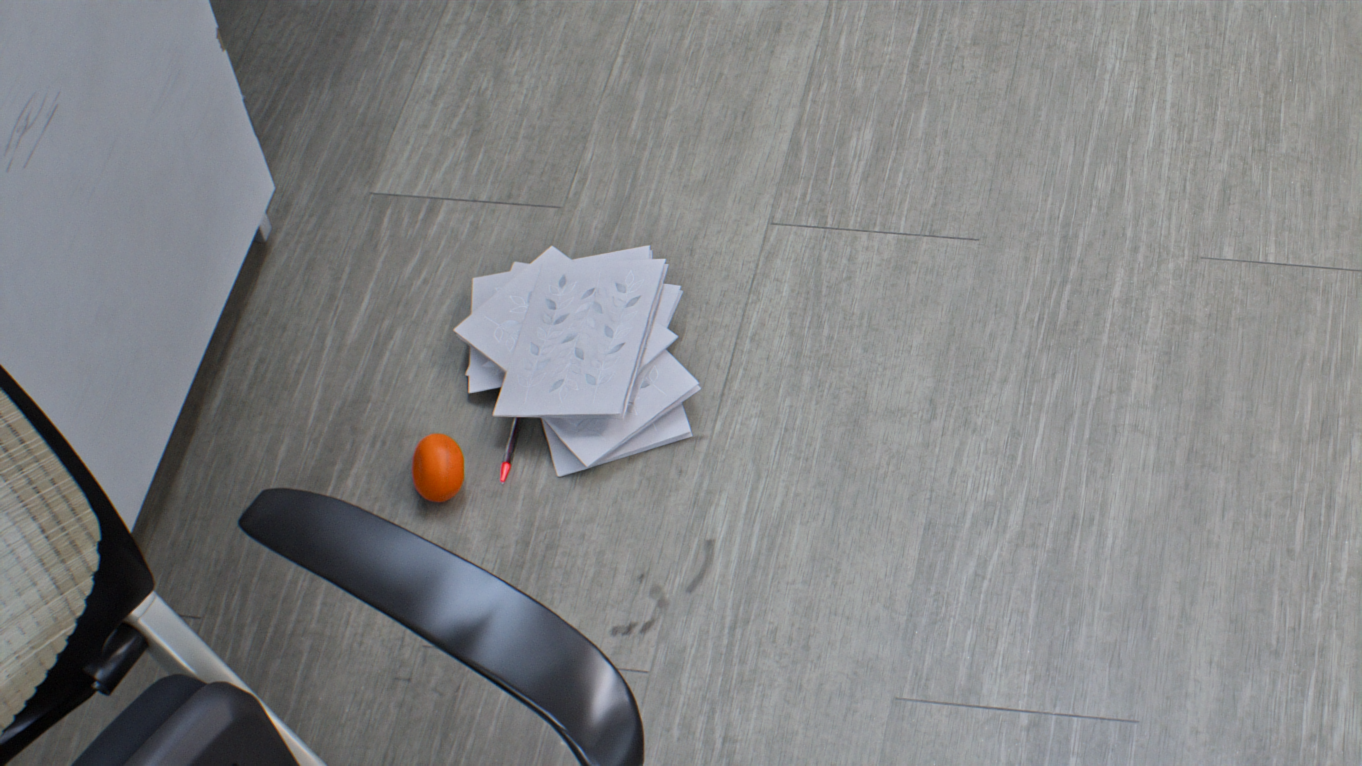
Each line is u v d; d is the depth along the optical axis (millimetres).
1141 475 1974
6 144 1616
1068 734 1822
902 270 2111
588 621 1882
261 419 2006
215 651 1859
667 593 1899
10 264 1636
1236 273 2109
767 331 2068
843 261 2118
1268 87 2253
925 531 1938
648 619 1884
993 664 1860
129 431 1846
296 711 1825
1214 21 2308
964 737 1819
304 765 1261
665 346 2002
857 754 1810
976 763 1805
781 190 2171
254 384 2030
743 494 1960
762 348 2056
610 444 1959
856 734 1820
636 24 2308
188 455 1981
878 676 1853
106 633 1181
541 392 1972
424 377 2035
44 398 1702
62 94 1691
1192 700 1841
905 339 2063
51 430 1080
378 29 2308
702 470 1975
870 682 1850
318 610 1885
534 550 1924
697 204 2160
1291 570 1915
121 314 1818
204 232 1958
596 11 2320
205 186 1952
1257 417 2011
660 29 2303
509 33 2302
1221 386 2031
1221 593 1902
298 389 2026
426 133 2218
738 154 2199
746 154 2199
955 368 2043
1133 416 2011
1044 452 1988
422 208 2158
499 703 1834
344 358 2048
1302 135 2214
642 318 2001
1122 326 2072
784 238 2135
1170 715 1832
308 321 2074
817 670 1856
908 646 1870
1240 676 1854
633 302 2014
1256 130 2218
